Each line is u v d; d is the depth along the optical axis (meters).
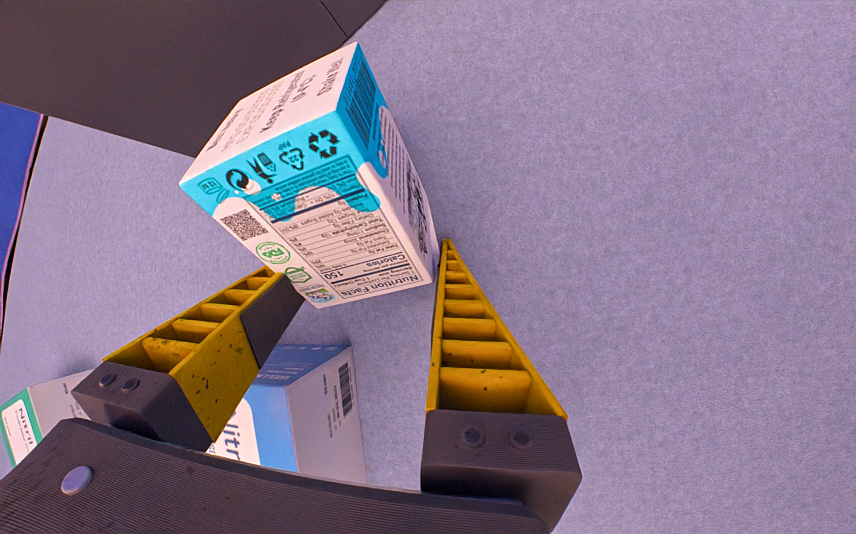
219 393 0.091
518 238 0.169
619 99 0.153
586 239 0.160
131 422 0.068
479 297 0.107
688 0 0.140
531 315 0.168
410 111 0.184
